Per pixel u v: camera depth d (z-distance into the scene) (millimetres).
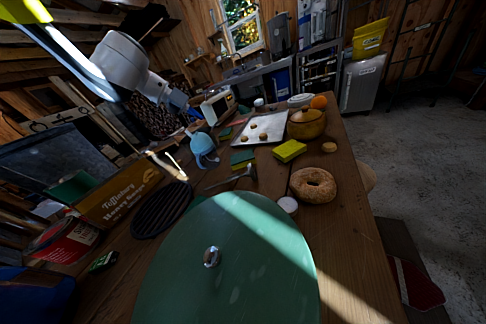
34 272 181
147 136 3938
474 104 1179
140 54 346
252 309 106
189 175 466
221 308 112
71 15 1906
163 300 130
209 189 372
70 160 524
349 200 229
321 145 365
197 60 2473
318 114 357
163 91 457
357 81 1454
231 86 2033
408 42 1538
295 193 259
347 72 1421
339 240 191
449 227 672
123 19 2424
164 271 152
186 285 133
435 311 281
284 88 1877
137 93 2830
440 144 1035
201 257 150
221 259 141
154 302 132
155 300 133
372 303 141
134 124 3644
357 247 179
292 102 633
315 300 100
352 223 202
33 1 195
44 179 486
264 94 1898
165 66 2987
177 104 473
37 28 209
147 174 451
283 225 150
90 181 460
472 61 1459
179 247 169
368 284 151
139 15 2199
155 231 292
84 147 575
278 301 105
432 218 718
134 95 2901
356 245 181
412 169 955
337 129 399
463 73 1344
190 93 2701
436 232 673
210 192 361
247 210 180
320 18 1573
